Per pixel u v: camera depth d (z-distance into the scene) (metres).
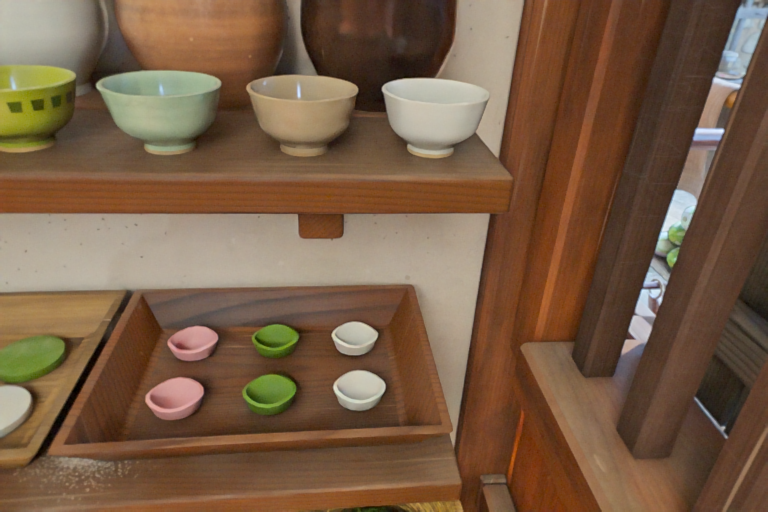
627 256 0.492
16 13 0.381
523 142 0.593
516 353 0.682
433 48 0.421
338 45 0.412
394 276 0.695
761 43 0.336
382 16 0.396
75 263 0.640
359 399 0.532
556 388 0.550
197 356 0.565
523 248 0.659
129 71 0.545
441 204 0.339
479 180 0.334
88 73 0.447
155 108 0.310
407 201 0.336
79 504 0.440
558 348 0.606
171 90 0.365
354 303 0.645
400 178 0.329
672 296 0.419
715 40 0.405
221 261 0.658
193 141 0.349
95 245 0.632
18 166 0.312
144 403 0.522
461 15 0.550
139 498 0.446
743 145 0.349
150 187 0.315
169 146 0.338
